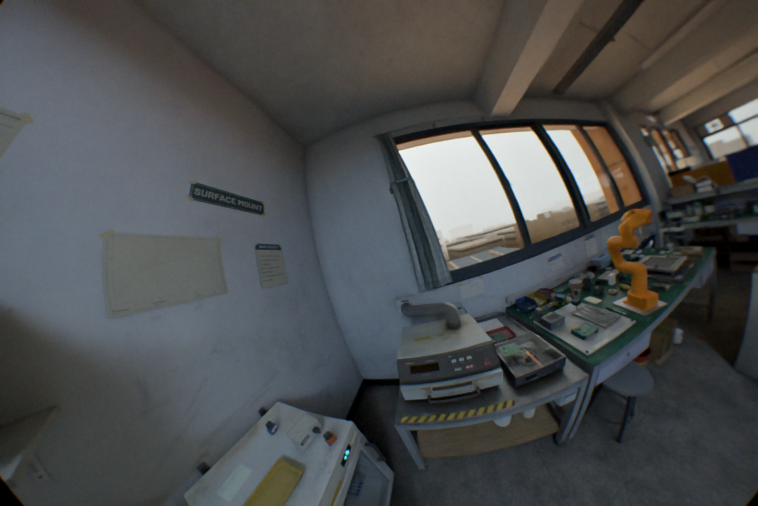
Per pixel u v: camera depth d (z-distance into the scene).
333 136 1.384
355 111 1.163
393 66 0.724
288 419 0.291
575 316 0.454
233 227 0.567
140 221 0.171
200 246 0.385
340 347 1.088
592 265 0.761
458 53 0.591
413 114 1.221
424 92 1.028
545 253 0.912
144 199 0.180
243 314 0.490
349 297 1.224
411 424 0.320
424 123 1.113
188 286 0.302
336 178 1.323
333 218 1.297
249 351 0.429
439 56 0.634
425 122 1.111
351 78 0.782
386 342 1.135
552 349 0.360
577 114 0.777
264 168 0.835
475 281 1.035
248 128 0.668
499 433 0.302
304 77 0.659
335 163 1.341
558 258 0.873
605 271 0.576
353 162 1.301
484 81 0.796
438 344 0.584
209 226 0.439
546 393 0.233
